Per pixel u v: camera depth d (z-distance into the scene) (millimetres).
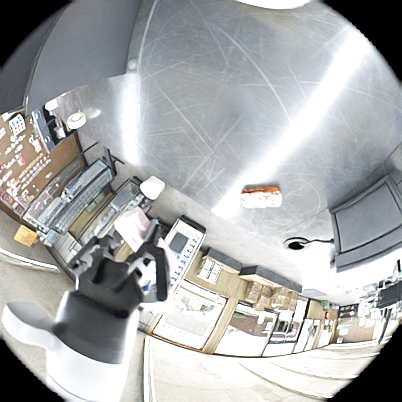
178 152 231
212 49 88
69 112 264
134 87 158
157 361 1087
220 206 289
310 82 69
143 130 224
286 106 106
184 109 166
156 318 2248
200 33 72
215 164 217
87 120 262
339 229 123
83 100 209
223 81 117
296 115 107
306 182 157
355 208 106
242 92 119
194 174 254
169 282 117
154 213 3166
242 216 280
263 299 2826
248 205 225
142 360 951
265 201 203
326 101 73
